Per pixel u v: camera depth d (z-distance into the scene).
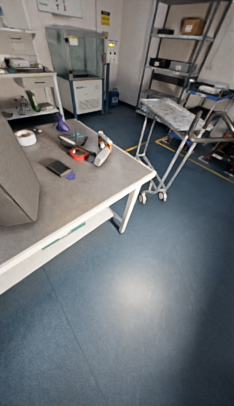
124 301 1.004
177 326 0.934
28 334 0.861
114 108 3.882
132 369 0.798
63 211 0.499
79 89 2.714
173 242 1.335
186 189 1.853
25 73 2.111
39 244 0.418
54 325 0.896
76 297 1.000
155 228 1.424
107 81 3.085
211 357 0.851
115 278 1.098
